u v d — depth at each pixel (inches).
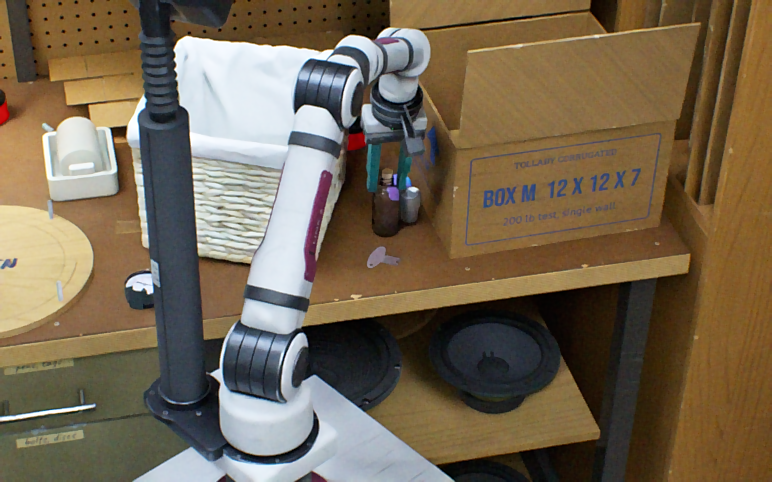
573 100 78.08
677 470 94.55
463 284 81.23
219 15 58.01
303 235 64.00
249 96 85.97
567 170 81.37
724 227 83.22
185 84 84.85
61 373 79.40
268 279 63.46
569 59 76.12
